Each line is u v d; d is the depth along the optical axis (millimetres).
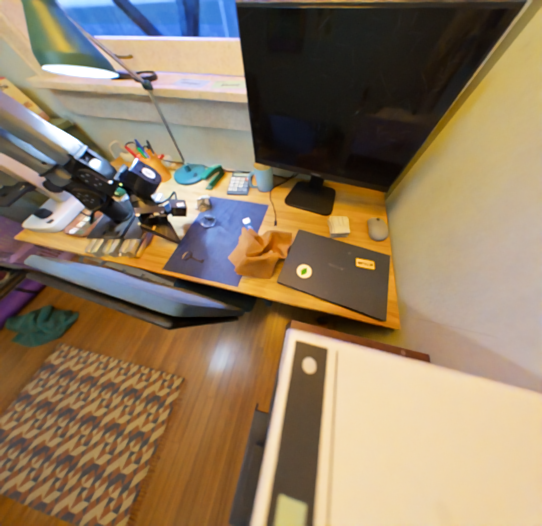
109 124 663
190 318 331
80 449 790
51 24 257
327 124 378
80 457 776
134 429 821
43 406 873
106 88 504
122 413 853
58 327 1047
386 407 147
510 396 149
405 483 125
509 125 264
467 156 327
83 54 280
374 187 456
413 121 320
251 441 219
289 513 118
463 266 290
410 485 124
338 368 162
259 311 1107
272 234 458
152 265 471
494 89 301
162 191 636
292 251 460
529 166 228
